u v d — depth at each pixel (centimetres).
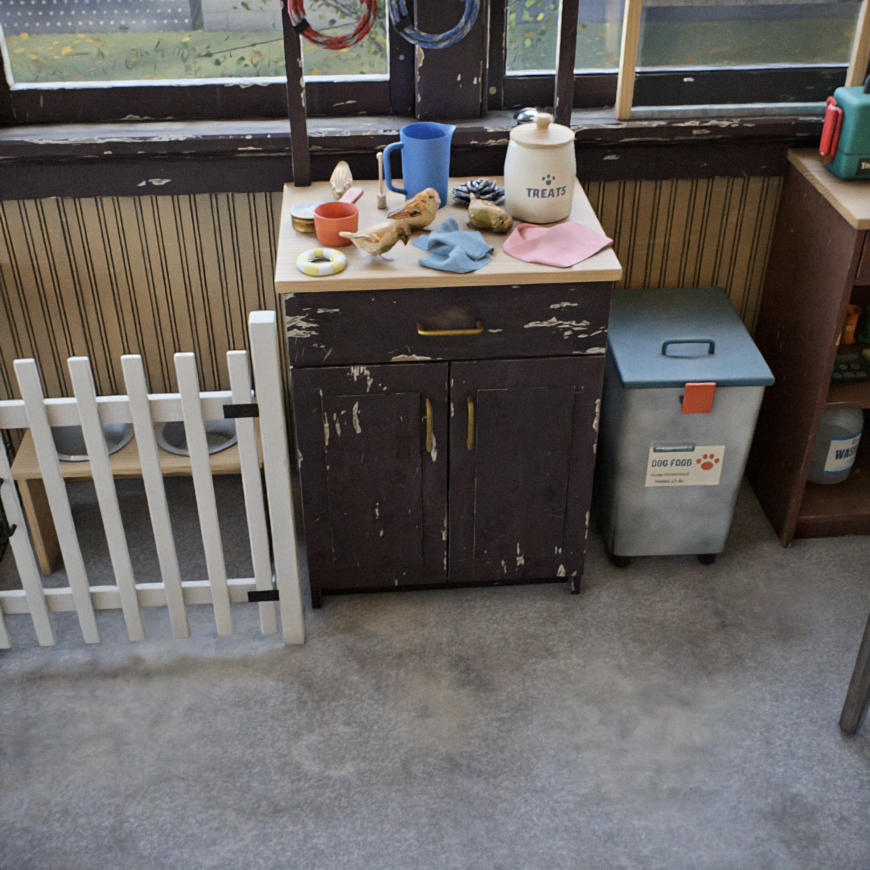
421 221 207.6
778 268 252.7
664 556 255.2
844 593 244.6
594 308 201.3
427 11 220.9
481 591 245.5
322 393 207.3
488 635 234.1
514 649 230.7
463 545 231.3
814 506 256.2
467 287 196.9
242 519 267.1
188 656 229.2
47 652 230.4
